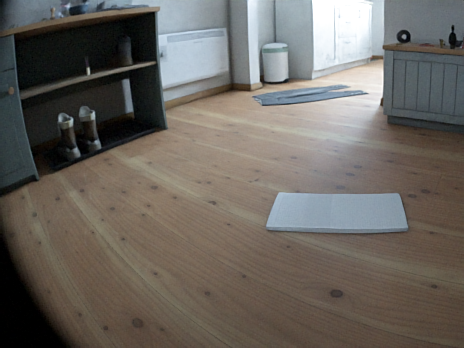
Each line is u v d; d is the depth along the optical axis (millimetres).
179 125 1821
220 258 736
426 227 868
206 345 462
